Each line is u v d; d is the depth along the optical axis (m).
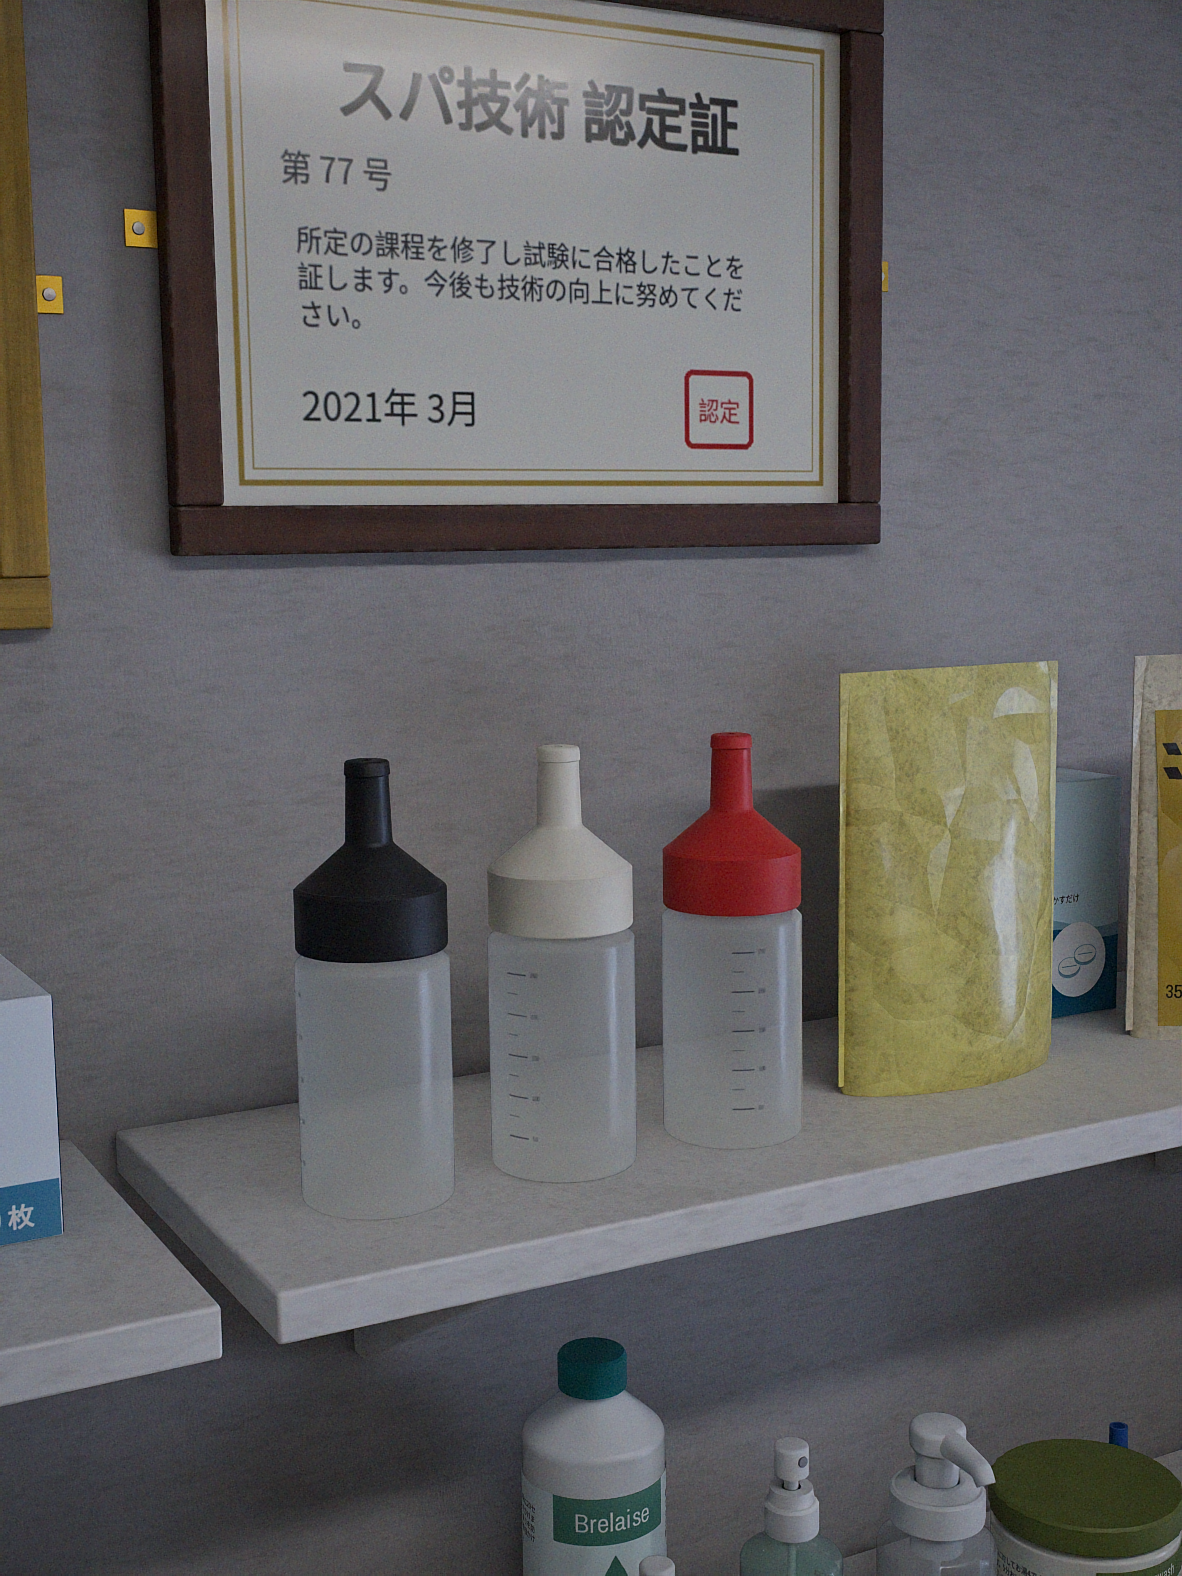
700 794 1.011
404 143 0.888
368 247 0.885
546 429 0.938
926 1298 1.124
